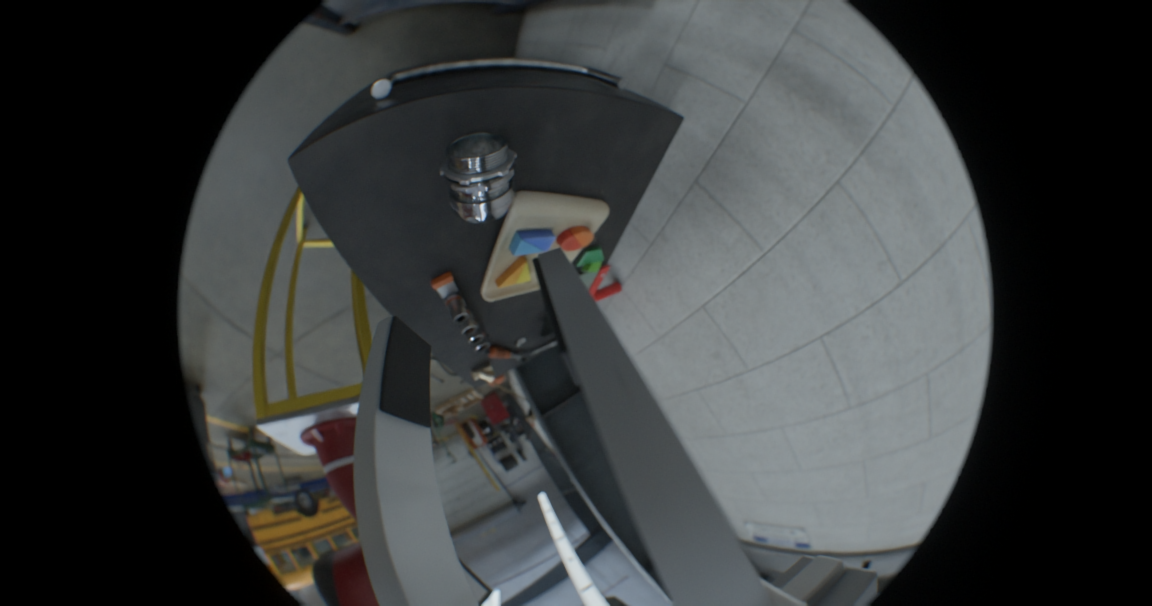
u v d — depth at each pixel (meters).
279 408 0.124
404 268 0.206
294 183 0.294
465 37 0.346
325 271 0.711
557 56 0.421
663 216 0.489
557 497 8.904
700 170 0.364
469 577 0.249
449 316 0.340
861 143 0.094
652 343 0.713
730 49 0.159
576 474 0.985
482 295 0.336
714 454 0.649
